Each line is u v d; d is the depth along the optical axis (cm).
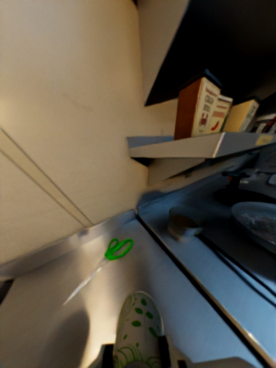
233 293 20.6
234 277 23.0
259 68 33.6
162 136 30.5
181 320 18.0
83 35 14.0
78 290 23.2
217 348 15.3
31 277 27.0
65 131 18.3
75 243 33.2
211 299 22.0
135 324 10.7
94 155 23.2
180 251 29.9
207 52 25.1
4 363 15.7
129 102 21.4
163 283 23.2
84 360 15.3
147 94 20.9
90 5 13.1
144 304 13.8
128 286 23.3
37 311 20.8
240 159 105.4
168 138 32.2
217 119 20.4
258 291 20.6
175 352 8.2
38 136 16.7
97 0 13.2
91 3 13.1
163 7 12.7
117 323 13.8
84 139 20.5
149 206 47.6
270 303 18.9
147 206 46.6
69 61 14.5
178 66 23.1
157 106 25.3
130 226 42.0
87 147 21.6
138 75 19.8
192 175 59.4
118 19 14.9
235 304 19.2
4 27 11.0
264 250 28.0
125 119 22.8
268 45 25.6
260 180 75.5
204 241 32.3
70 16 12.8
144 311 12.5
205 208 48.9
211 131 21.6
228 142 9.8
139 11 15.1
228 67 31.3
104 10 13.9
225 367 6.6
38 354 16.2
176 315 18.6
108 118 20.9
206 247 30.4
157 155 17.3
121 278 24.9
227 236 33.2
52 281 25.7
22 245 25.0
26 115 14.9
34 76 13.6
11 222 21.1
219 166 78.8
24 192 19.7
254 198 53.1
